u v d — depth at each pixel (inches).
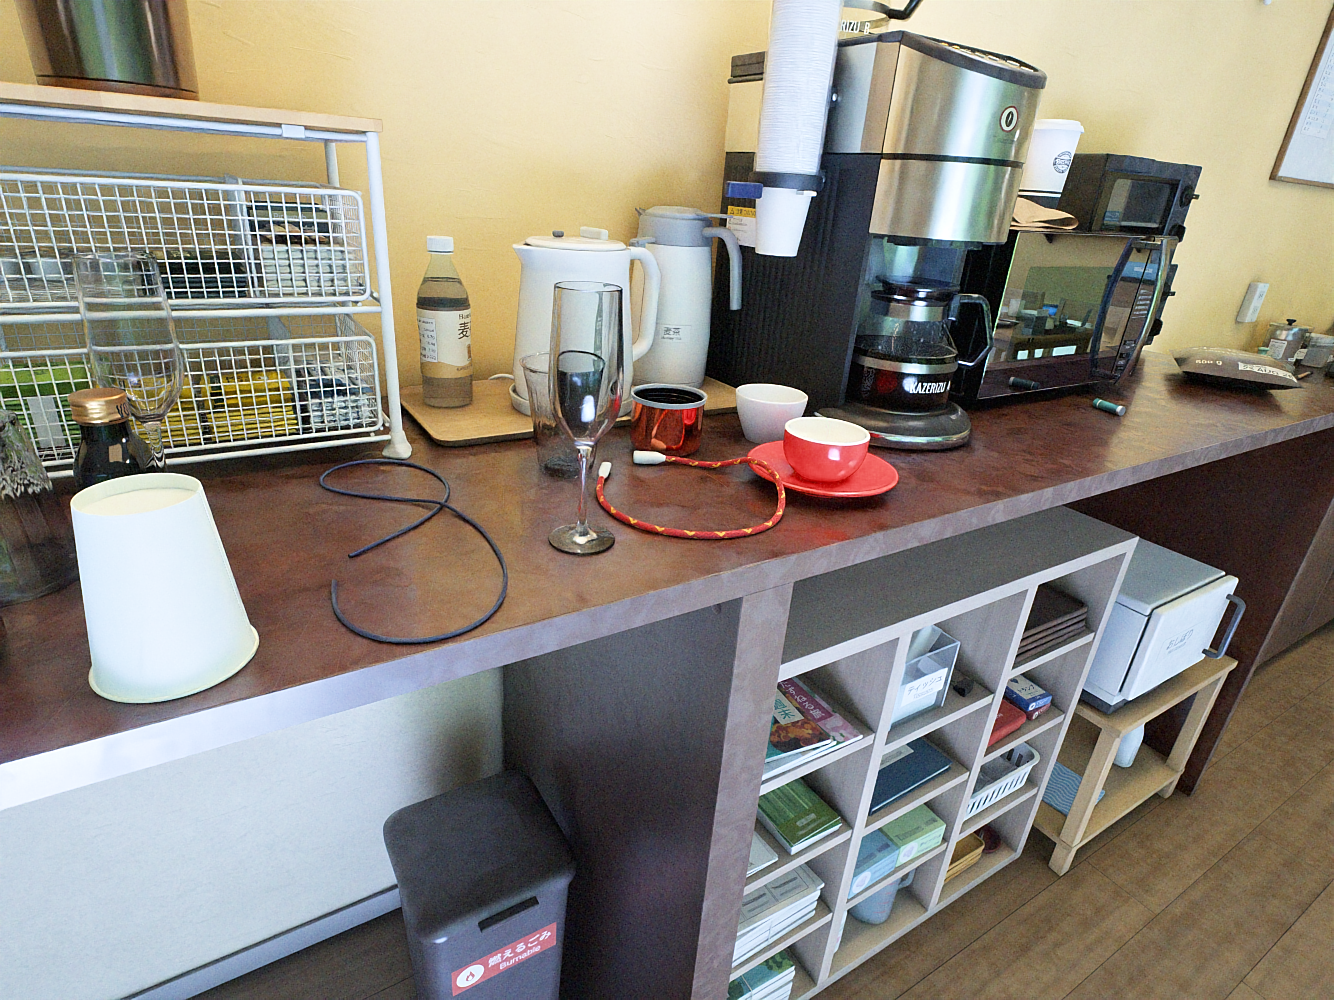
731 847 30.00
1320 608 91.73
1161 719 70.90
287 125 24.72
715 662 26.63
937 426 36.03
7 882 39.16
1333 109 83.39
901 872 50.50
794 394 36.57
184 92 25.81
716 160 45.17
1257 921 57.89
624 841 36.69
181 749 16.32
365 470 29.45
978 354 37.55
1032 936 55.45
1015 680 56.46
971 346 42.83
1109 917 57.37
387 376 29.65
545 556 23.80
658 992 36.12
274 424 28.55
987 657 47.44
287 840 47.39
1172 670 56.10
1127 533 50.12
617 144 41.50
